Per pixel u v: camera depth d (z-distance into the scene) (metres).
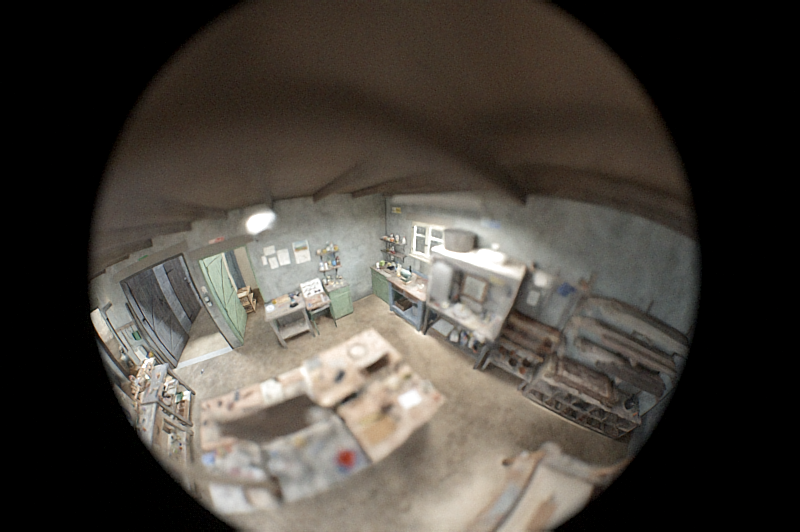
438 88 0.286
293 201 2.393
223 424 0.315
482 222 2.116
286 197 2.192
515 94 0.224
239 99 0.062
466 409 1.569
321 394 1.163
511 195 0.834
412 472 0.863
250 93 0.066
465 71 0.196
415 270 3.569
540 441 0.763
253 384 1.615
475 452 0.975
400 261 3.922
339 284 3.246
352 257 3.632
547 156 0.570
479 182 0.446
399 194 3.212
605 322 0.854
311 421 0.807
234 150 0.088
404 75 0.239
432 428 1.389
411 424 1.007
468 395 1.768
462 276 2.458
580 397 0.745
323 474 0.494
